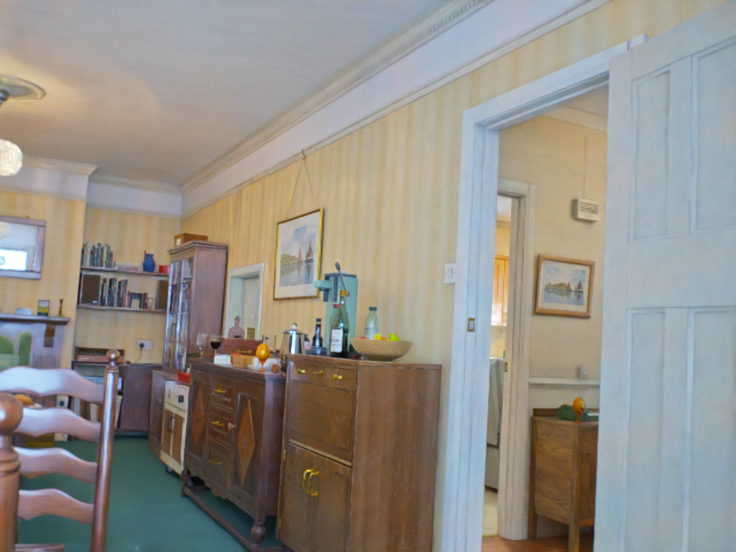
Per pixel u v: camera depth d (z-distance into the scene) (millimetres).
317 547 3041
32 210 6660
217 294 5927
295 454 3342
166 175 7128
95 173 7202
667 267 1936
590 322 4536
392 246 3541
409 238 3403
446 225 3132
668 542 1845
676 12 2129
